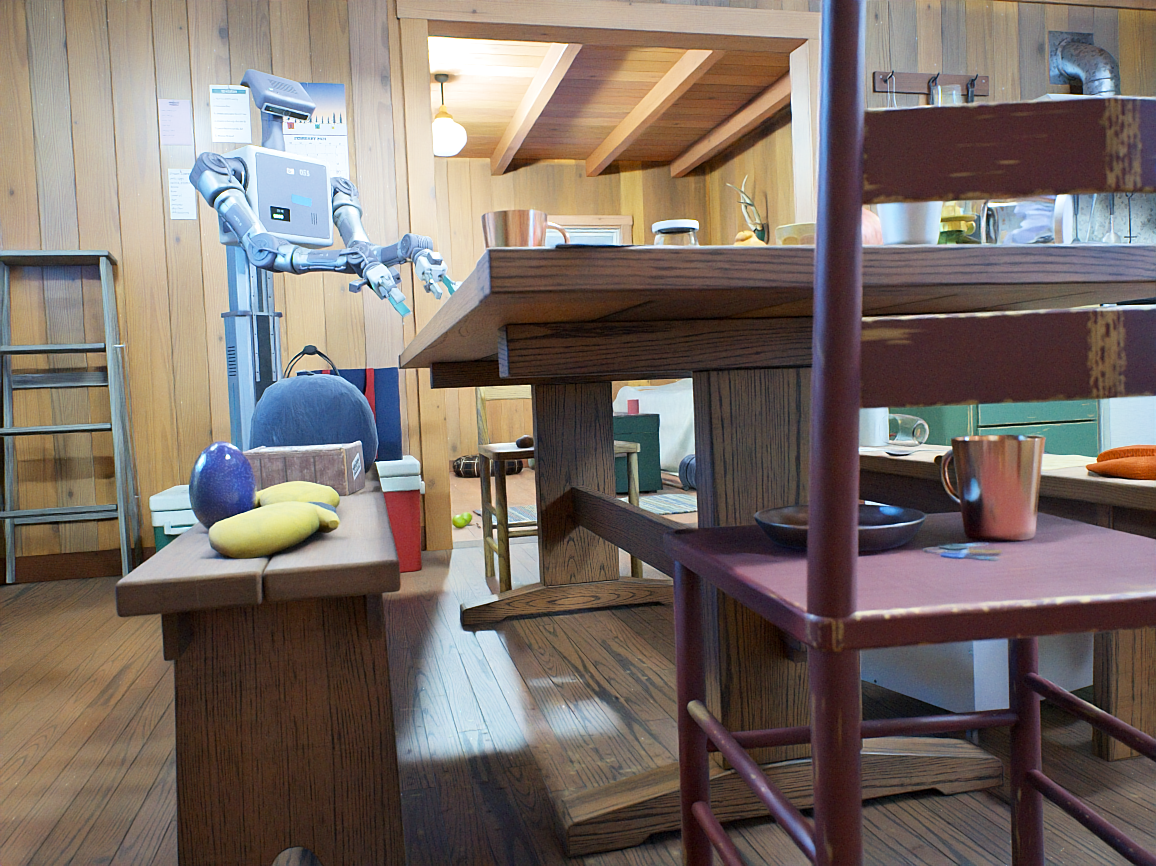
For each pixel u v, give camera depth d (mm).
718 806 1282
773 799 814
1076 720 1641
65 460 3428
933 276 932
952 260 936
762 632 1297
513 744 1641
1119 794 1351
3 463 3380
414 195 3680
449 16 3689
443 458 3736
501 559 2757
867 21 4142
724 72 5677
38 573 3417
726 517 1279
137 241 3464
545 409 2539
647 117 6078
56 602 3039
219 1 3507
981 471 932
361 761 1187
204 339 3529
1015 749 1133
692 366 1255
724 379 1273
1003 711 1132
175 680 1132
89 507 3223
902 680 1600
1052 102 626
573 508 2555
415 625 2527
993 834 1248
